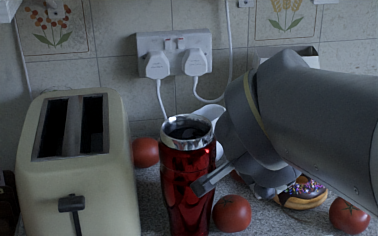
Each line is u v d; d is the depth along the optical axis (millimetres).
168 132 719
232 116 398
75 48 952
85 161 653
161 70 940
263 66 402
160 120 1059
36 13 908
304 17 985
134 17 937
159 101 980
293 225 812
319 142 264
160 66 935
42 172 635
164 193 733
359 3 986
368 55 1048
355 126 232
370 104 232
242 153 527
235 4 952
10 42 937
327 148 255
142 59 948
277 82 359
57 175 635
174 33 939
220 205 786
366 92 246
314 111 279
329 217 793
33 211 651
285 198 824
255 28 982
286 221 821
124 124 739
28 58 950
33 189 636
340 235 791
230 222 766
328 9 983
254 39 994
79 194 646
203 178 541
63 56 957
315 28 1000
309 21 991
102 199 656
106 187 651
